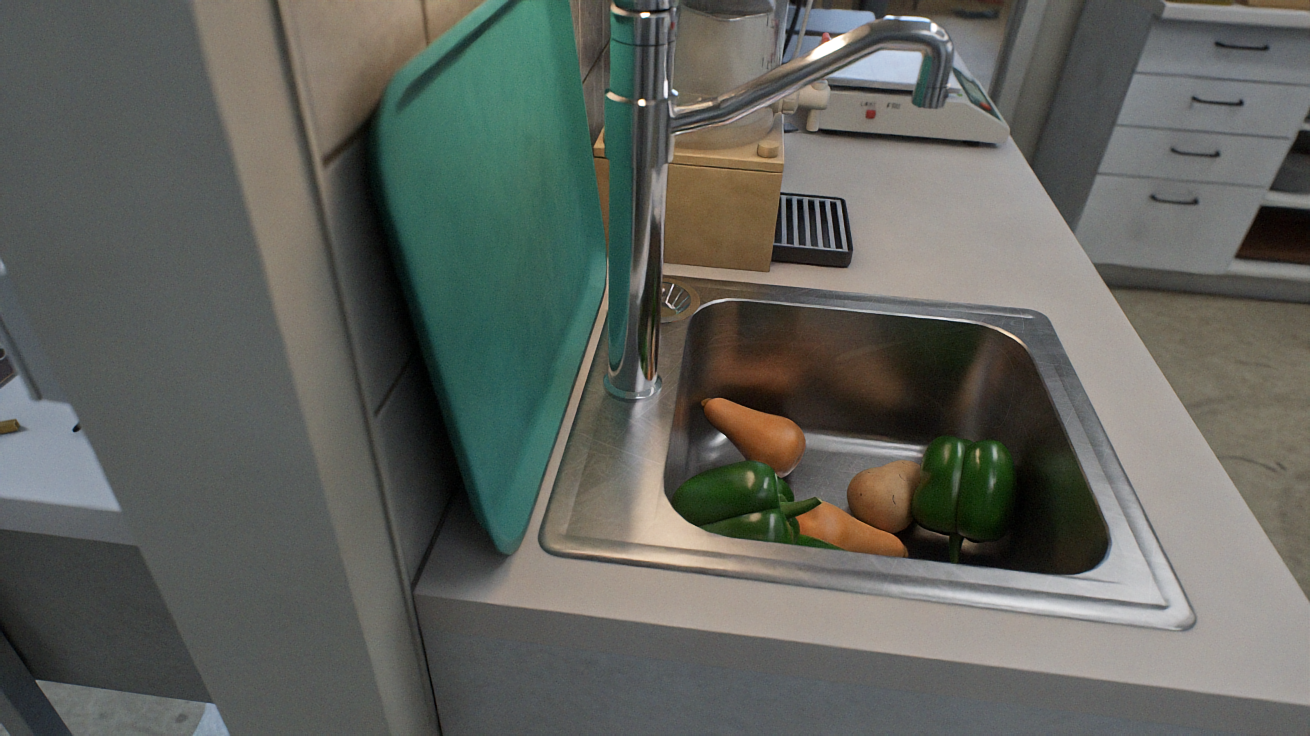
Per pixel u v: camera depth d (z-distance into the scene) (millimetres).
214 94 296
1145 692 523
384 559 508
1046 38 2823
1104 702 534
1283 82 2306
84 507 604
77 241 341
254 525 435
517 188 640
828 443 945
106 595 769
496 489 584
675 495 706
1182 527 631
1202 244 2605
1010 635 545
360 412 451
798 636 537
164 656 819
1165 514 642
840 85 1265
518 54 648
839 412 935
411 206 457
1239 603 574
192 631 500
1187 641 546
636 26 543
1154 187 2518
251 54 319
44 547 736
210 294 349
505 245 611
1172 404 757
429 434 559
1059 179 2795
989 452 768
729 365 916
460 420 479
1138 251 2643
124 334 368
